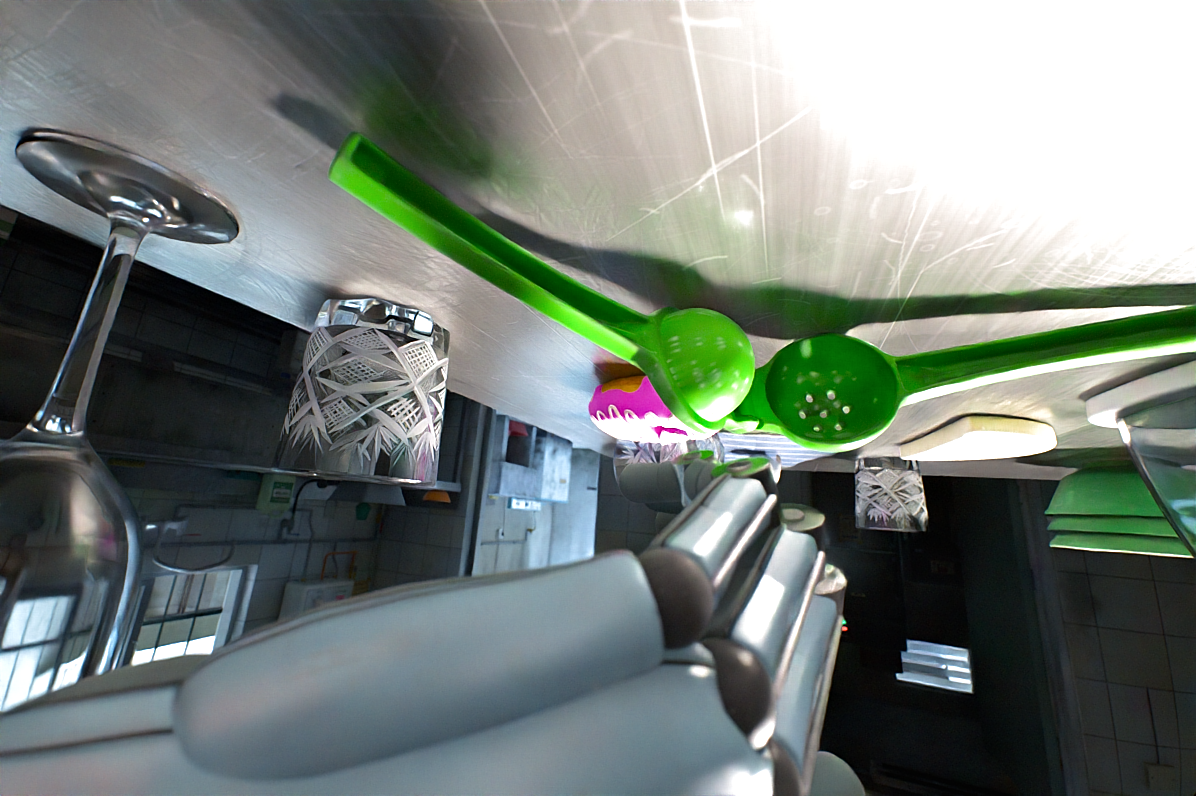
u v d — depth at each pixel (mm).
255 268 223
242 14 104
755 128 123
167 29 109
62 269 1911
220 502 2421
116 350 2057
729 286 206
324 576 2950
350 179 131
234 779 66
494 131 131
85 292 1972
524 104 121
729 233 169
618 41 103
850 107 115
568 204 160
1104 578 1995
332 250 201
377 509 3364
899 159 129
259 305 268
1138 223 147
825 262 182
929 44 99
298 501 2812
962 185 137
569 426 572
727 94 114
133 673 78
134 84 125
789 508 139
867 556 4817
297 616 79
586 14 98
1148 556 1965
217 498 2408
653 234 173
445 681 70
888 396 229
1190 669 1842
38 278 1850
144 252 216
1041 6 91
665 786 72
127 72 121
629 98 117
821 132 122
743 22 97
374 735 69
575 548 6713
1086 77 103
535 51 107
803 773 95
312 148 142
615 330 197
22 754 65
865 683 5162
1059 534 535
